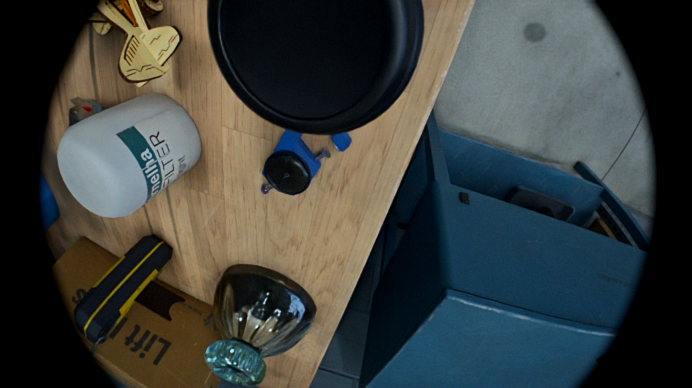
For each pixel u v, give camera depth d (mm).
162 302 284
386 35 67
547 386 405
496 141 1054
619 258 477
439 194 509
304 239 268
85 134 147
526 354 355
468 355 380
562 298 355
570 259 436
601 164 999
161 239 326
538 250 436
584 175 959
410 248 554
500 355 366
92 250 371
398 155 199
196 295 387
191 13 171
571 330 310
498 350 360
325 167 217
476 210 493
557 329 313
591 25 755
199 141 225
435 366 416
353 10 65
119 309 245
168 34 144
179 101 211
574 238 496
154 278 318
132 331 318
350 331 774
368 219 238
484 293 335
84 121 155
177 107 208
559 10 764
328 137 202
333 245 265
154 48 150
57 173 311
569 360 350
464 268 364
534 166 860
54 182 326
